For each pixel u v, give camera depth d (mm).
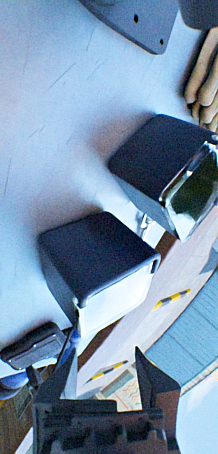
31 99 144
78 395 6528
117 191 272
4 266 219
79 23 126
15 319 278
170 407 122
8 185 176
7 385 403
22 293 260
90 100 178
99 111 191
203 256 4768
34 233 224
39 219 219
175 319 7498
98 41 142
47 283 261
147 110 226
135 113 219
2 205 182
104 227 242
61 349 346
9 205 187
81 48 139
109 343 559
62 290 209
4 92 126
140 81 196
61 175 207
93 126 198
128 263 204
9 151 159
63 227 234
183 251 496
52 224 234
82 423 99
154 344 7852
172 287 4462
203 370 6335
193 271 4918
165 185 184
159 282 509
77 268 192
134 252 216
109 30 141
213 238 4515
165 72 205
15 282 242
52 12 114
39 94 146
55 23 117
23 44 114
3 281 228
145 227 343
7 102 133
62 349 326
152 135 217
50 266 214
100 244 220
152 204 211
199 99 231
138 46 166
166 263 465
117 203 285
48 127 170
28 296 271
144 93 209
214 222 3933
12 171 171
